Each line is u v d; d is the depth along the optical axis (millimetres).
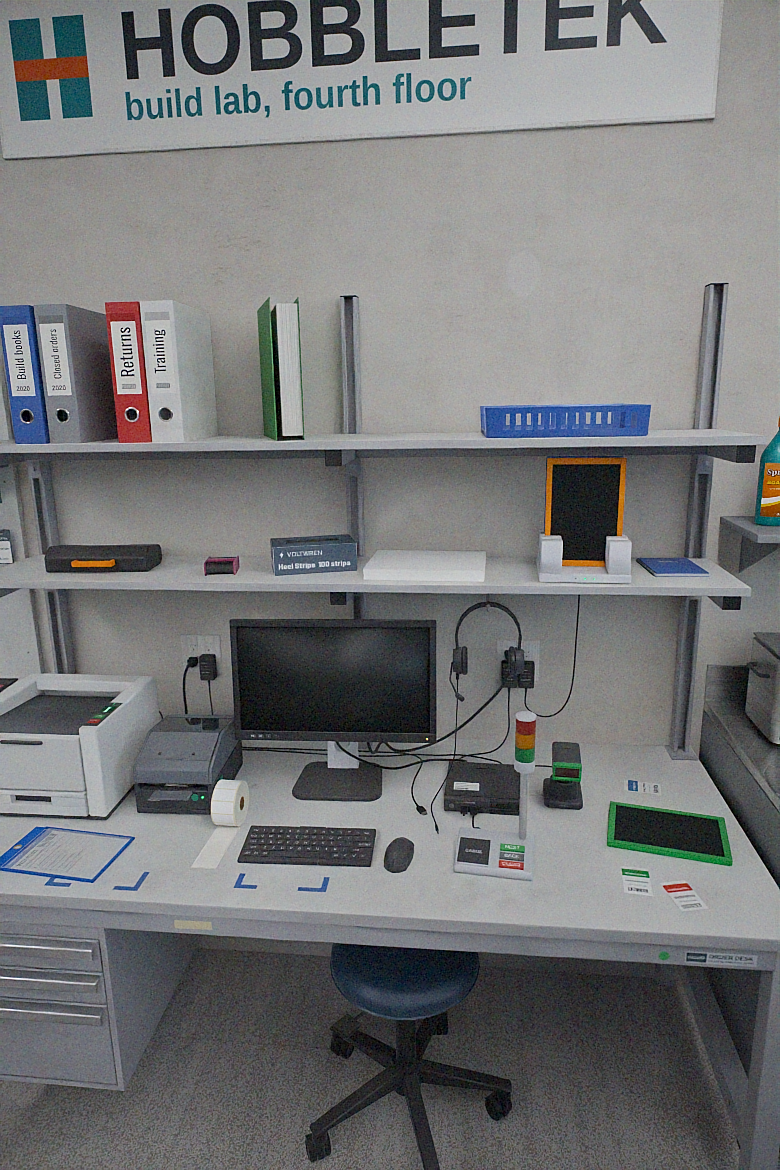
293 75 1751
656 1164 1691
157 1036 2056
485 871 1504
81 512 2082
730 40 1650
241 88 1770
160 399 1642
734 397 1824
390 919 1398
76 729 1730
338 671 1763
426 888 1475
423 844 1620
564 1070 1930
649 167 1726
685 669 1987
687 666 1985
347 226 1828
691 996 1838
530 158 1749
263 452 1858
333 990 2205
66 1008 1539
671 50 1656
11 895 1482
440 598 2027
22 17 1786
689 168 1718
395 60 1720
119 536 2087
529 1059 1964
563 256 1791
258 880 1509
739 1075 1603
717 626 1962
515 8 1670
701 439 1524
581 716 2063
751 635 1958
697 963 1357
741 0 1630
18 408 1683
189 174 1840
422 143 1766
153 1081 1921
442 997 1574
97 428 1772
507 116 1722
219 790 1676
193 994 2199
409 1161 1708
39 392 1670
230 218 1854
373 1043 1865
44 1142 1767
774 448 1702
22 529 2097
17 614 2155
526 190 1766
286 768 1963
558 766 1641
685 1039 2016
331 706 1779
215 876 1524
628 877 1494
